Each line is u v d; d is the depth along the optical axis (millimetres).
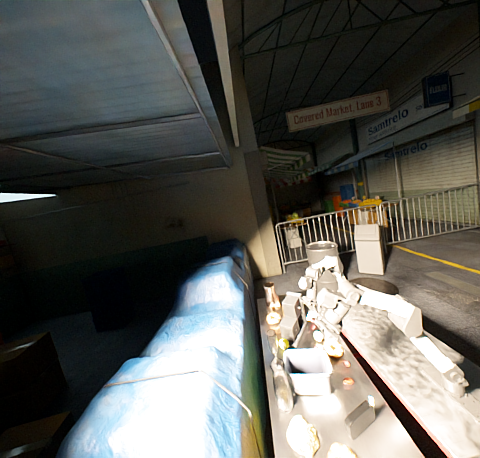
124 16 649
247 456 669
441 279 2525
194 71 950
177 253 3705
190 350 897
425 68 4333
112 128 1354
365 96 4394
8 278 3657
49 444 1219
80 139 1593
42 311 3917
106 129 1356
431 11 3139
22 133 1373
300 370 904
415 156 5071
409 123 4900
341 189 7929
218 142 2091
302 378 809
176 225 3643
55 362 2000
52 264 3792
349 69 5218
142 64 869
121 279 3137
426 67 4308
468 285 2312
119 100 1117
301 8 3171
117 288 3011
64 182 3241
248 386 977
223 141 2085
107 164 2442
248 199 3554
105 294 2930
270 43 3726
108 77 909
